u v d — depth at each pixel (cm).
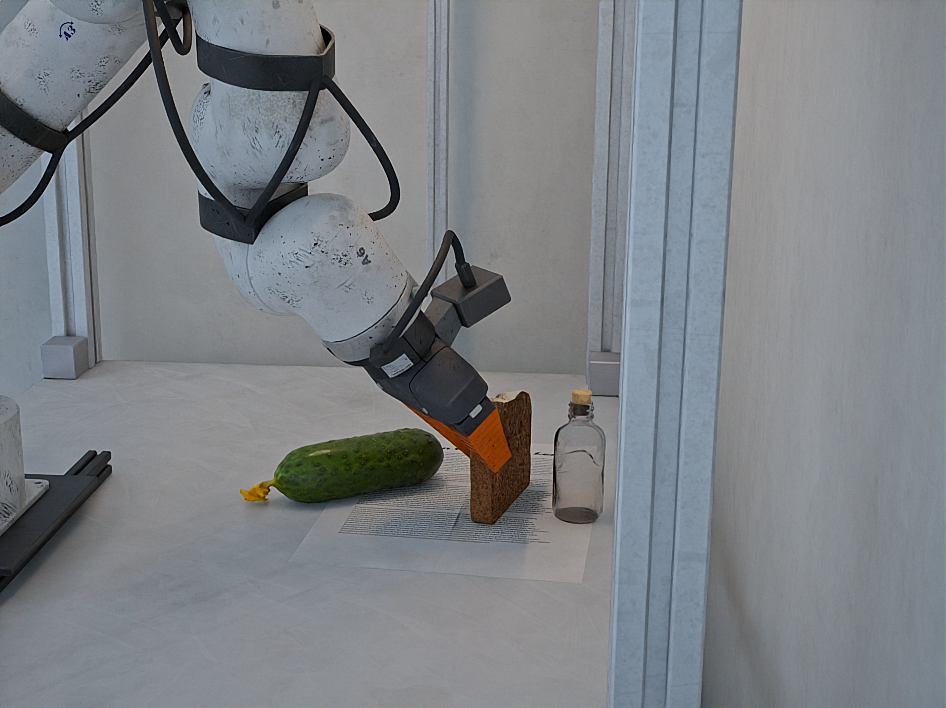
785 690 86.1
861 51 70.0
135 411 135.7
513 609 94.4
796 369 85.0
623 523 60.7
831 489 74.5
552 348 156.5
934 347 56.3
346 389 143.7
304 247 93.0
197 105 95.9
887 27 65.0
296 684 84.2
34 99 104.0
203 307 157.1
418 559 102.2
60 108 104.8
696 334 58.3
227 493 114.7
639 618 61.8
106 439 127.5
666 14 55.1
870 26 68.3
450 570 100.4
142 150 152.8
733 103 55.8
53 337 148.2
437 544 104.9
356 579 98.8
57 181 145.0
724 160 56.4
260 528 107.6
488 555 103.1
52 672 85.2
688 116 56.9
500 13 147.4
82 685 83.7
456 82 149.4
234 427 131.3
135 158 153.1
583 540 106.0
